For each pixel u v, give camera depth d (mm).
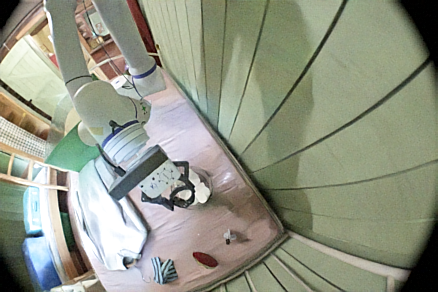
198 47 398
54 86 986
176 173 243
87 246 365
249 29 184
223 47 294
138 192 533
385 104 52
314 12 69
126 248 376
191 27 337
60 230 540
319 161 216
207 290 361
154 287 320
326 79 125
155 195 230
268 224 465
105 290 254
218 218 487
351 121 123
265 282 291
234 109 461
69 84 157
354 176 136
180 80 945
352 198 146
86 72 187
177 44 543
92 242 353
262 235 443
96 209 459
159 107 763
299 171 298
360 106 92
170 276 352
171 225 472
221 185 550
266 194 620
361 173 119
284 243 461
